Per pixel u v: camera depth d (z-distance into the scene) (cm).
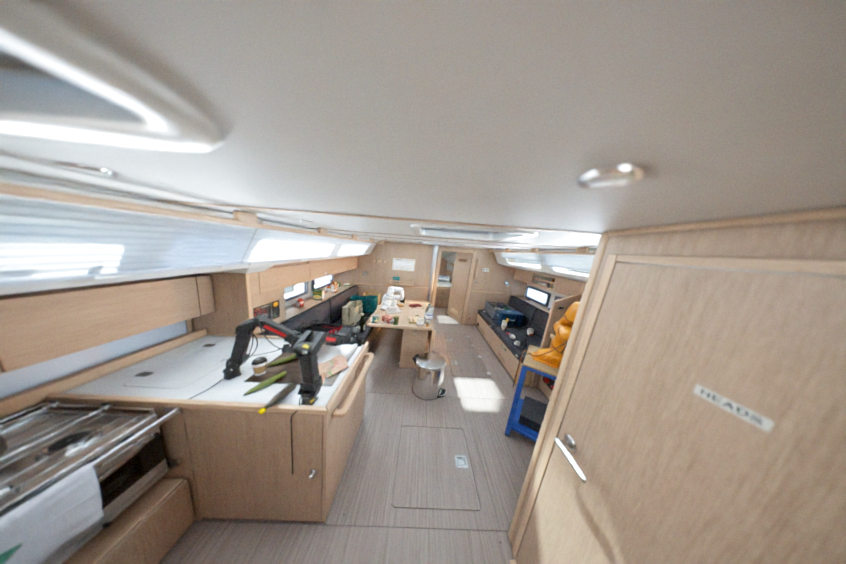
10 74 17.8
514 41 9.6
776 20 8.1
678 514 40.5
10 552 47.5
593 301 65.8
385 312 256.1
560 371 76.6
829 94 11.2
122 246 64.6
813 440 28.2
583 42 9.4
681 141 16.2
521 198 35.2
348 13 8.9
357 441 139.7
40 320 72.3
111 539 70.2
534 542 79.4
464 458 134.0
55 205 49.1
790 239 32.1
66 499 54.8
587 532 58.7
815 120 13.1
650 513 44.9
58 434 69.7
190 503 91.2
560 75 11.2
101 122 18.8
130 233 64.3
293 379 100.3
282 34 10.0
